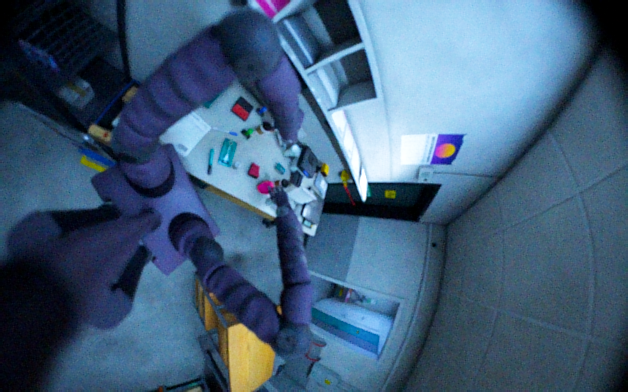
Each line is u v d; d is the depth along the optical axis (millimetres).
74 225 71
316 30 262
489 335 329
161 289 921
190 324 1138
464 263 876
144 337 706
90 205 418
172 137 383
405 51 243
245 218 1706
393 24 170
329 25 234
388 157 857
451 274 1091
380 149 818
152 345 750
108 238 56
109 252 51
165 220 369
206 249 337
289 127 335
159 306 886
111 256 52
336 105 465
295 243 356
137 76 366
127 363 489
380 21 177
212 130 515
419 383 762
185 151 443
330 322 2693
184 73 88
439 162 679
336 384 1424
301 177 1045
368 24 201
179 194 399
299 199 1025
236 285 280
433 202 1134
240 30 64
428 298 1328
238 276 314
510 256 351
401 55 264
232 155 623
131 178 212
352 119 671
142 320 727
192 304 1181
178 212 405
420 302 1360
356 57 334
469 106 282
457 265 1003
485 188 599
